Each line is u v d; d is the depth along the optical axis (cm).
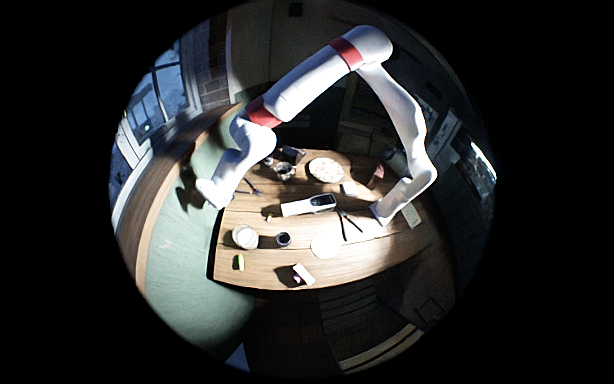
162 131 26.6
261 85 97.0
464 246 55.6
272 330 51.5
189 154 25.8
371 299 45.1
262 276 32.4
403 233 44.6
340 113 169.2
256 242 35.5
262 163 66.2
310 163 66.2
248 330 38.9
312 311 68.0
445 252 87.4
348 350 33.0
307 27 58.6
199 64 26.8
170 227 19.2
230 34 18.7
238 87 52.9
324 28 58.8
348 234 44.7
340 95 145.4
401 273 85.3
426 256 92.4
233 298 42.5
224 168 22.0
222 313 27.2
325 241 42.3
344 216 49.8
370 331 45.9
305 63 12.4
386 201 44.4
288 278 33.1
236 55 34.8
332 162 69.2
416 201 58.3
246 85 63.1
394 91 16.2
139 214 9.6
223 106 52.8
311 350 37.2
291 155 62.2
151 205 12.1
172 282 12.6
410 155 29.1
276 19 43.7
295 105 16.7
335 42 9.1
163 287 8.5
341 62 11.5
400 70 88.6
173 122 32.3
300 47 85.5
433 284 61.2
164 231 16.5
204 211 37.9
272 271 34.1
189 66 22.8
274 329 52.5
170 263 15.1
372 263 36.8
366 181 64.4
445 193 123.6
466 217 67.0
